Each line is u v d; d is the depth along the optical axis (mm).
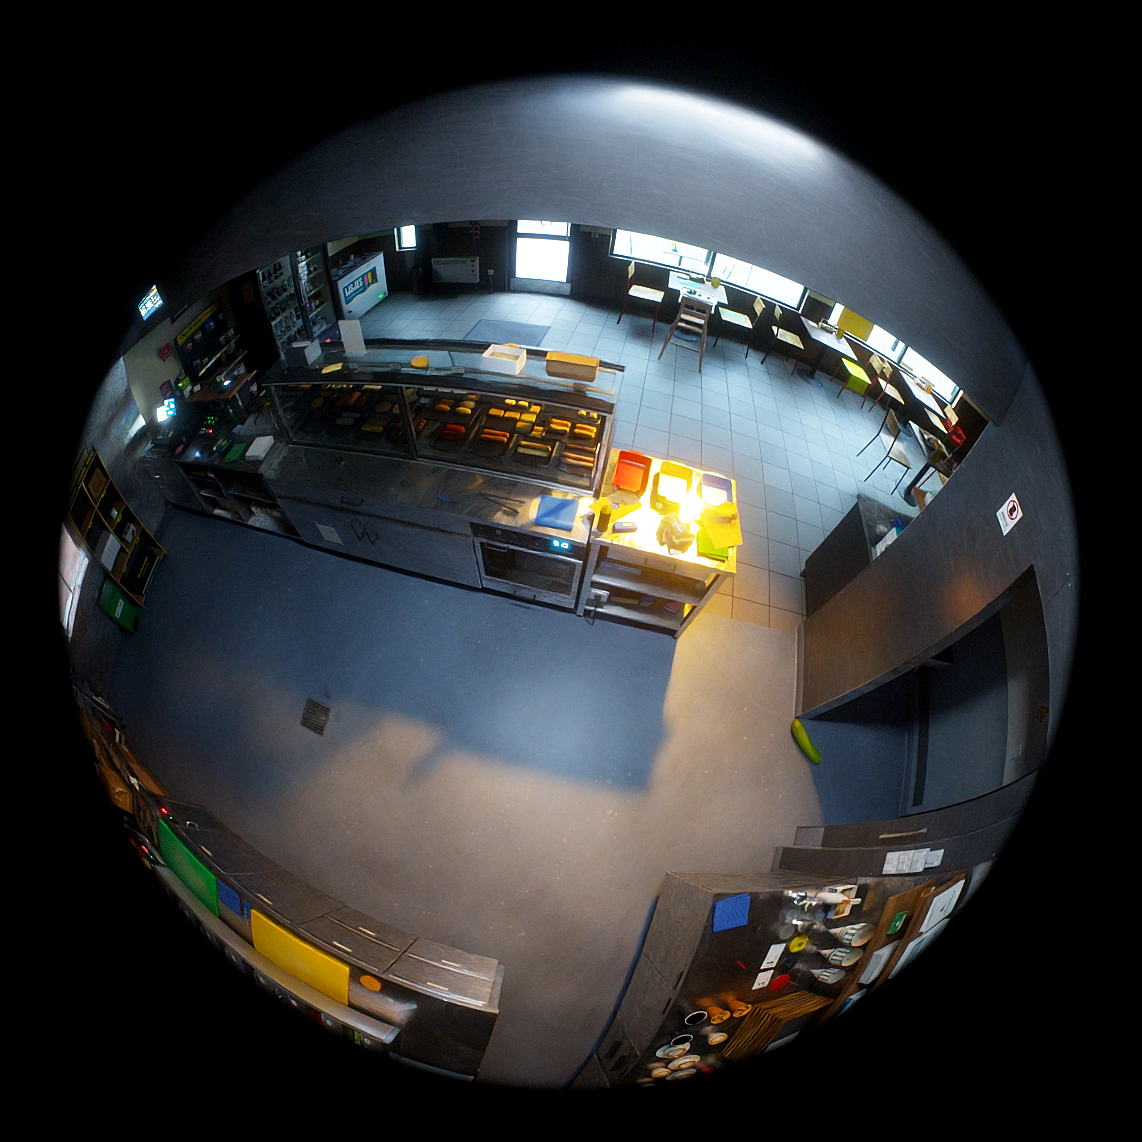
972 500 1117
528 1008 1430
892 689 2593
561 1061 1092
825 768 2304
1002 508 892
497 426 2006
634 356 4204
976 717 1619
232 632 2408
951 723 1894
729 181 653
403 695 2382
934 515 1424
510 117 529
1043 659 980
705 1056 645
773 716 2478
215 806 1758
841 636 2173
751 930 1116
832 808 2160
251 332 2925
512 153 683
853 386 4184
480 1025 823
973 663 1822
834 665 2172
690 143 556
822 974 804
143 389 1751
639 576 2298
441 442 2204
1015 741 1068
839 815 2131
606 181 761
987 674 1624
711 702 2508
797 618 2832
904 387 4252
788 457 3658
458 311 4563
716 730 2423
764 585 2940
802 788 2240
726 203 733
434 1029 759
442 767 2206
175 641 2274
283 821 1862
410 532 2227
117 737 1458
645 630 2708
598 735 2375
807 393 4341
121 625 1970
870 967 487
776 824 2127
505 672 2512
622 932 1781
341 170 630
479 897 1845
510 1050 1147
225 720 2095
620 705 2469
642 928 1796
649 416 3698
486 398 1845
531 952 1682
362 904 1696
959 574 1198
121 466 1806
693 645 2682
